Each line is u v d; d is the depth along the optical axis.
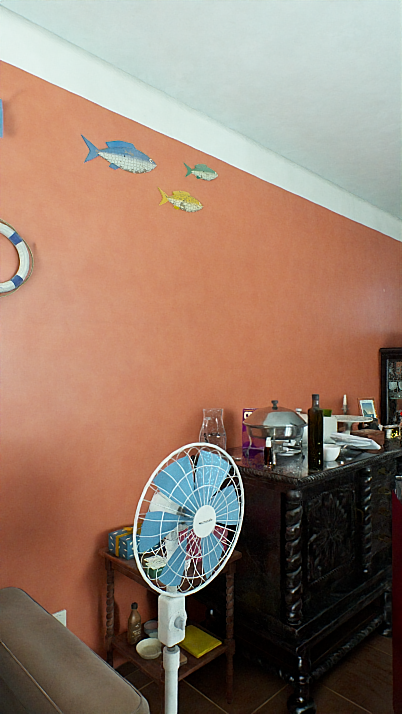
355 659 2.174
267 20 1.768
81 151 1.923
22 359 1.741
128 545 1.831
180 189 2.307
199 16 1.749
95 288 1.963
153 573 1.672
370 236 3.747
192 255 2.360
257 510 1.947
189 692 1.951
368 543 2.238
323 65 2.032
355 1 1.673
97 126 1.977
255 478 1.952
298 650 1.779
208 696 1.928
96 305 1.966
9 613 1.441
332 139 2.701
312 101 2.311
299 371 3.021
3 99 1.700
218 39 1.872
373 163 3.021
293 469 1.944
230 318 2.557
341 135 2.653
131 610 2.076
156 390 2.188
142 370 2.132
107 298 2.004
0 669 1.283
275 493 1.880
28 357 1.757
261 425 2.037
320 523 2.013
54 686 1.132
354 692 1.956
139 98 2.133
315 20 1.766
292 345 2.969
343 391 3.419
